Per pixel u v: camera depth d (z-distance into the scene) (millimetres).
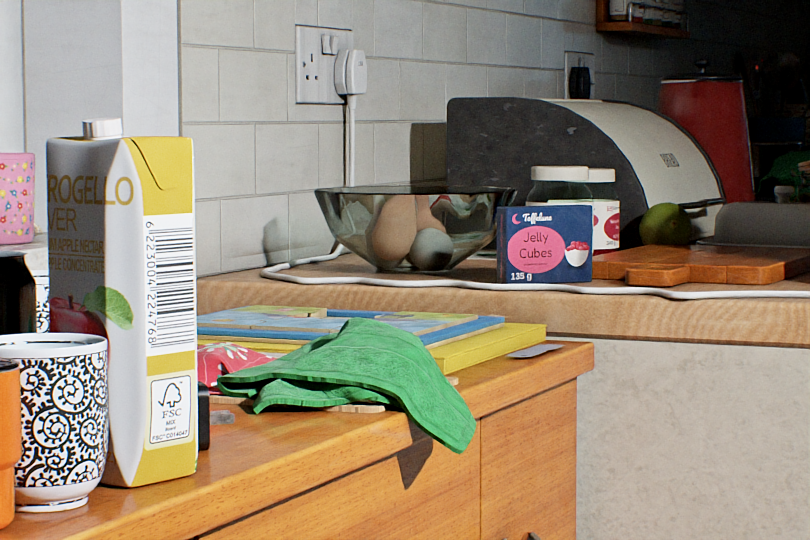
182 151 1005
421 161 2362
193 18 1820
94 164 986
